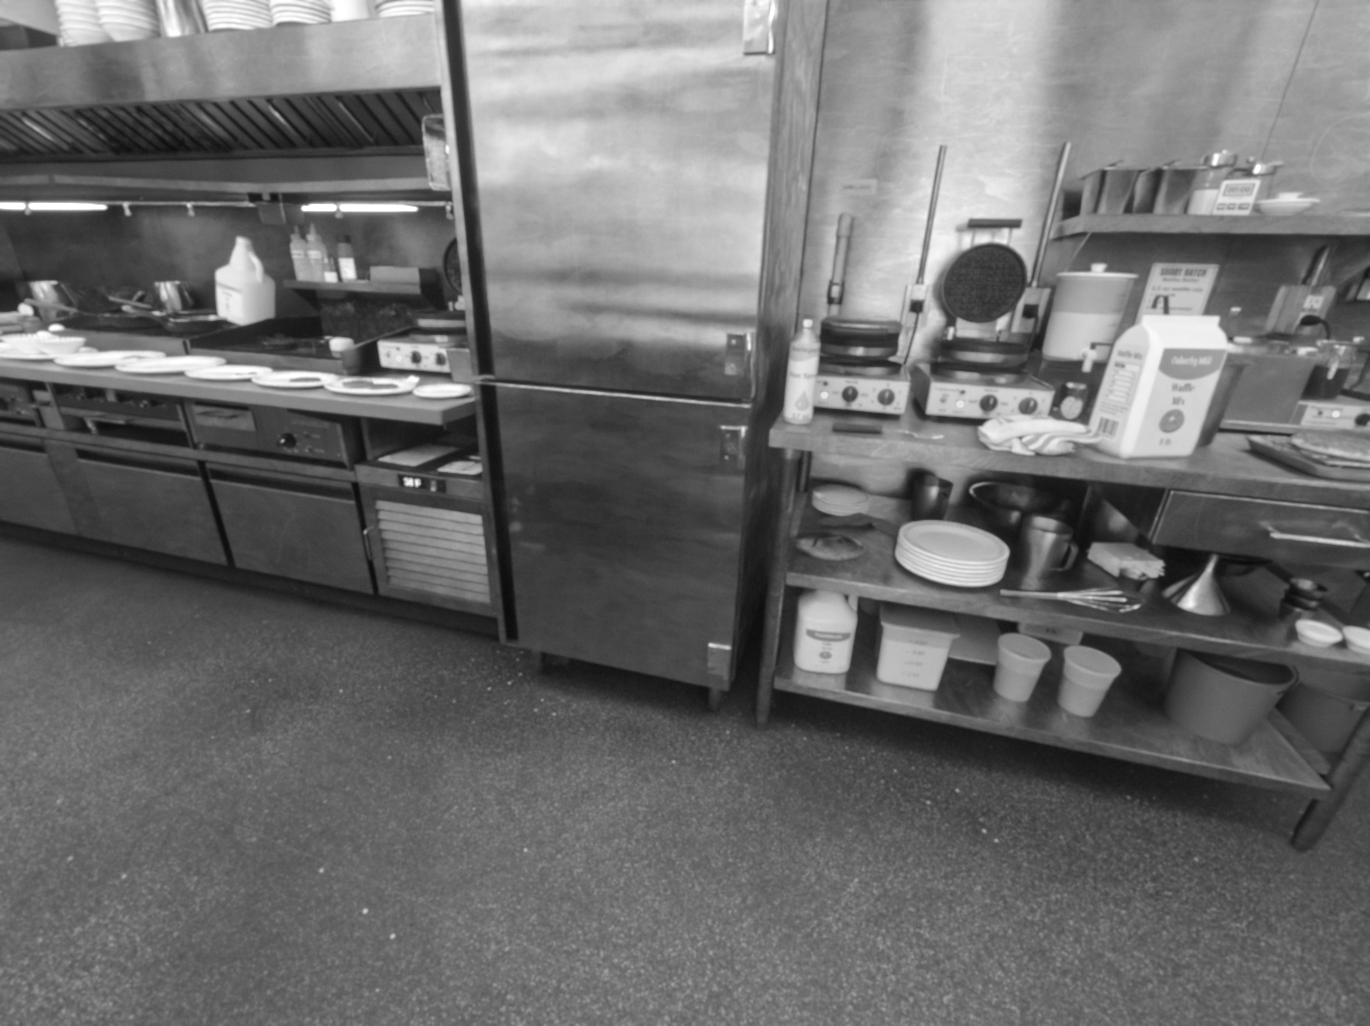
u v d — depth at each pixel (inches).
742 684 73.19
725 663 59.99
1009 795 58.52
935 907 47.75
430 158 52.89
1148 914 47.77
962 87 62.50
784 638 68.95
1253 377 53.98
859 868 50.71
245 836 51.68
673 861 50.77
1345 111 55.37
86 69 60.24
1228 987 42.92
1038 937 45.80
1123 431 45.69
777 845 52.52
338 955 43.02
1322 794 50.80
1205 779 61.25
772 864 50.80
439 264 86.34
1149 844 53.83
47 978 41.06
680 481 54.57
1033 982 42.82
